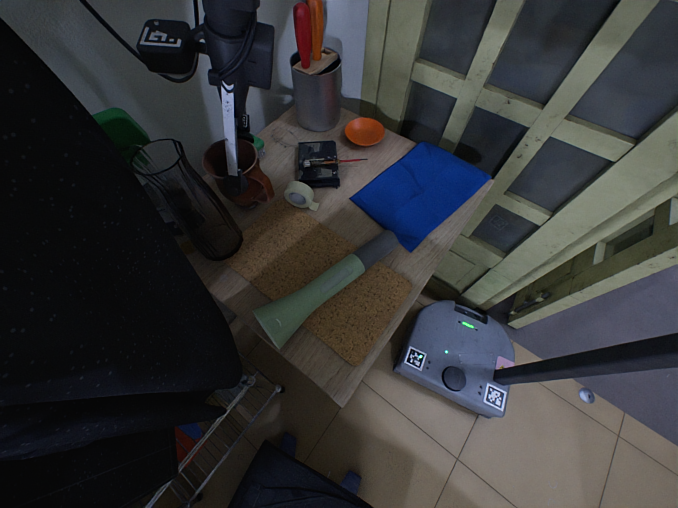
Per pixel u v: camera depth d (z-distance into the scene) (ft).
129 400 0.869
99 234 0.671
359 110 2.509
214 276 1.658
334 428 3.320
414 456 3.185
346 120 2.262
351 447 3.233
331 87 1.932
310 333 1.497
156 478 1.277
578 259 2.944
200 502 3.035
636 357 1.616
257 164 1.562
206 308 1.212
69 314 0.539
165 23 1.012
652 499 2.988
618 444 3.208
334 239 1.745
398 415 3.370
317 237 1.754
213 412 1.405
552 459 3.153
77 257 0.617
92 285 0.632
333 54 1.927
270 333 1.290
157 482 1.275
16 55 0.468
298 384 3.542
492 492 3.031
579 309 3.916
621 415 3.335
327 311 1.538
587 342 3.715
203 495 3.061
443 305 3.435
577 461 3.142
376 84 2.214
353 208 1.865
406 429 3.304
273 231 1.780
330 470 3.140
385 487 3.064
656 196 1.775
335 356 1.442
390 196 1.889
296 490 2.364
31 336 0.464
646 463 3.126
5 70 0.460
